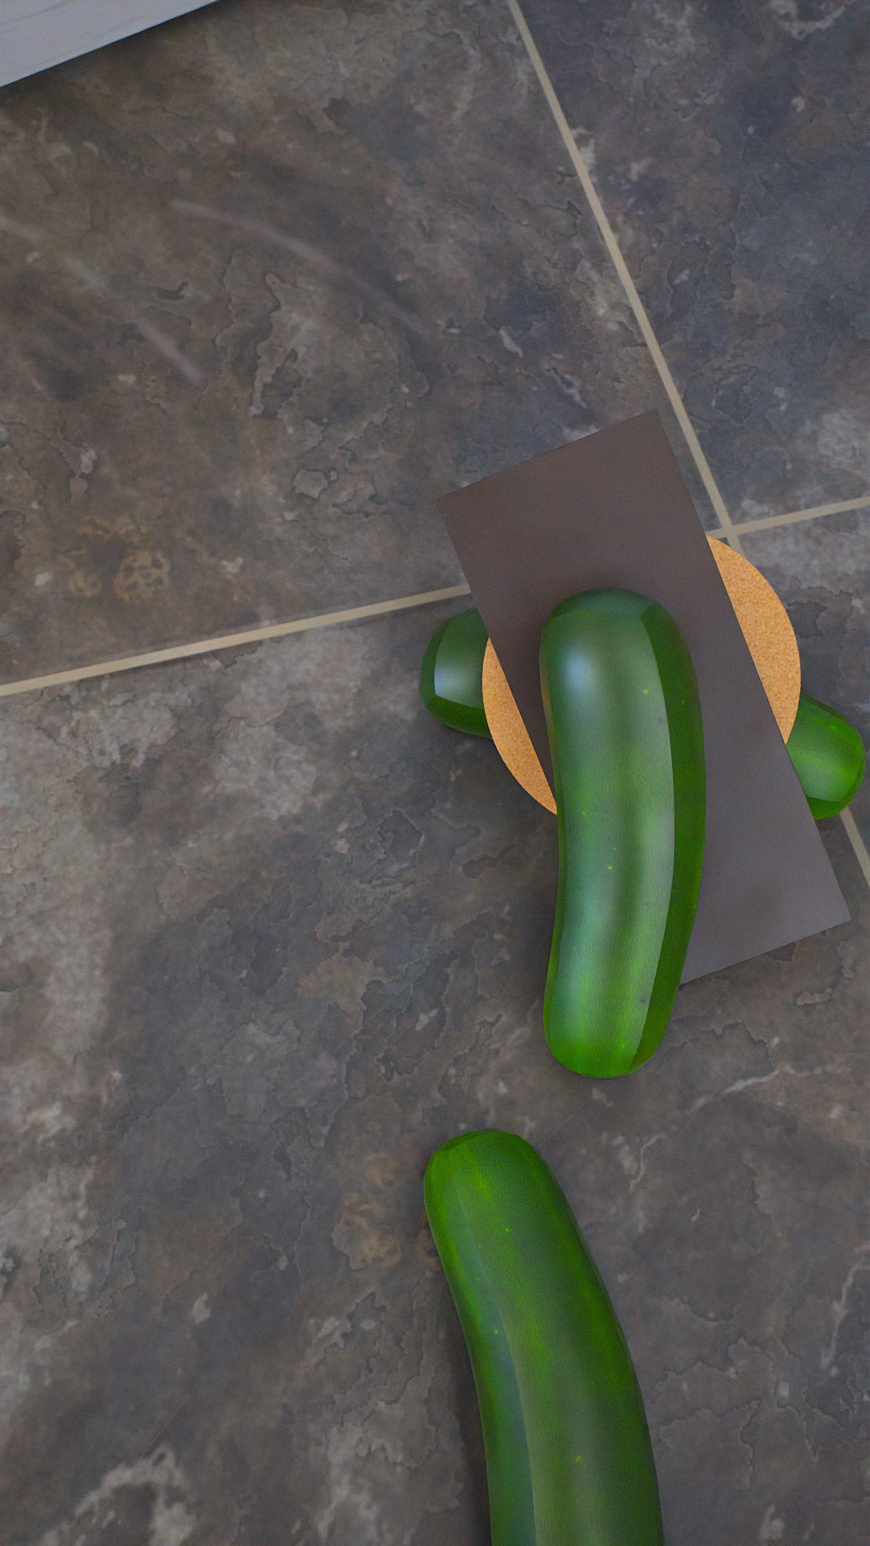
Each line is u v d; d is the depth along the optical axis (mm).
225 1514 446
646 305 626
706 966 507
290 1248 476
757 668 499
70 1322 464
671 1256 480
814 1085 503
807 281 634
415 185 645
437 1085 498
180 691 548
